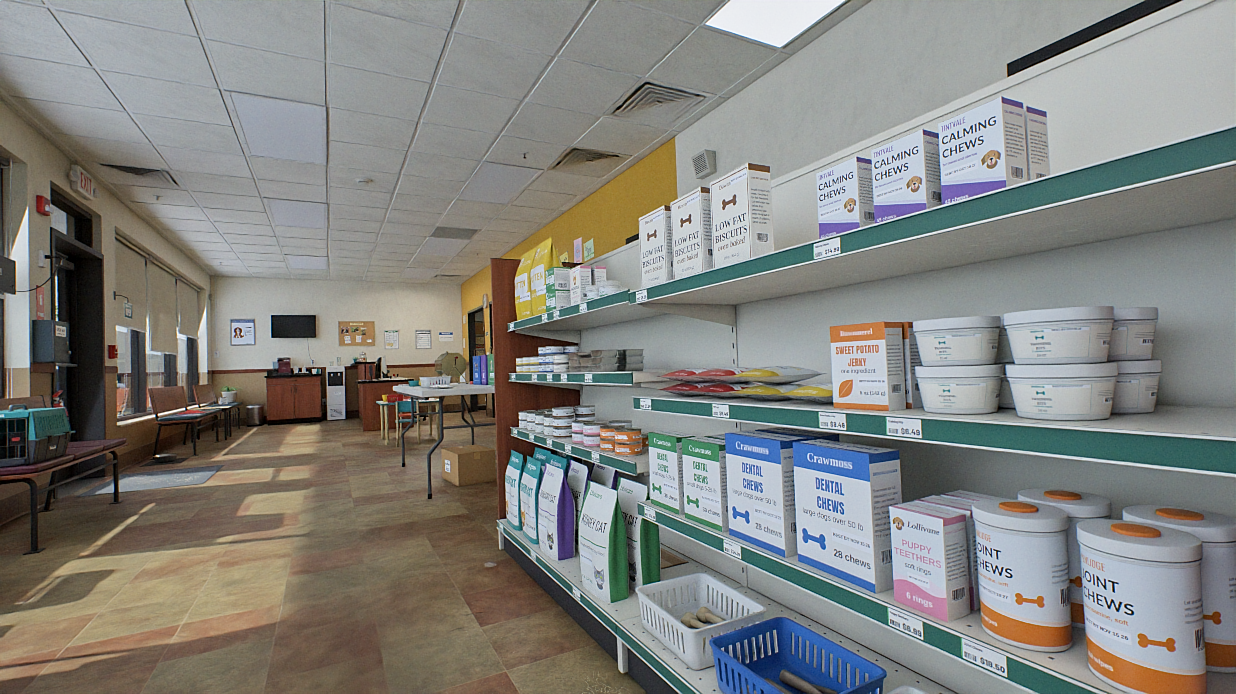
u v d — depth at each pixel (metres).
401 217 6.656
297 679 1.573
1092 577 0.656
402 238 7.702
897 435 0.846
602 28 3.068
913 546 0.850
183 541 2.966
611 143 4.667
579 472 2.157
